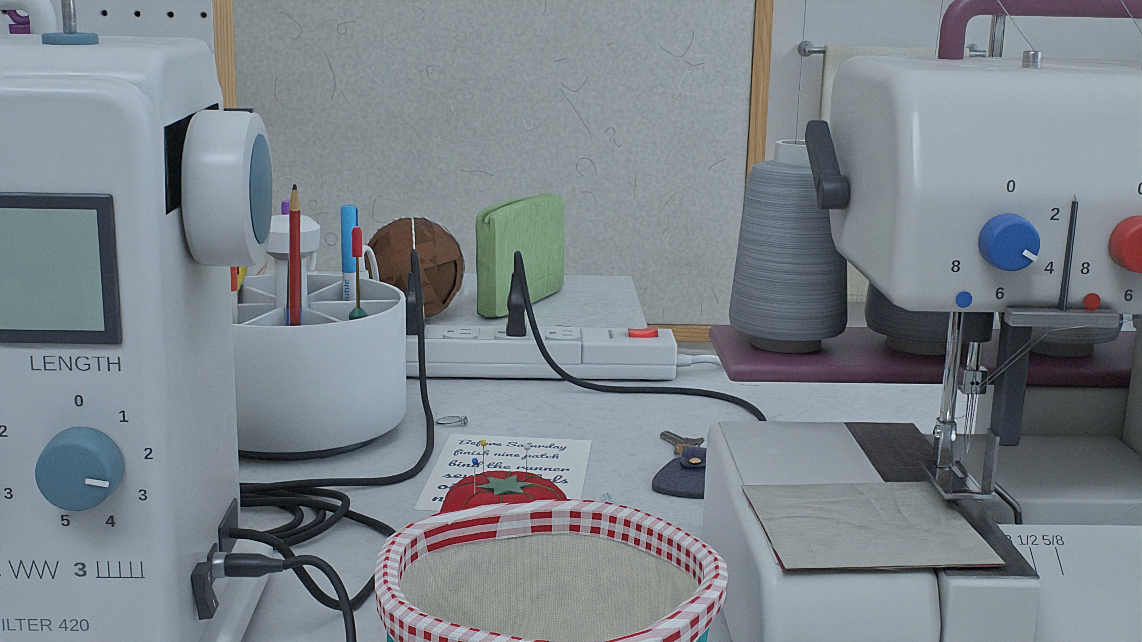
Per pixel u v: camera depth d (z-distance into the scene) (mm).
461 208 2367
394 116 2324
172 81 560
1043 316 550
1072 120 550
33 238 532
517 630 582
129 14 1070
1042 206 544
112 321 541
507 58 2304
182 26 1074
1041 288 553
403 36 2291
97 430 552
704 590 494
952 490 606
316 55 2295
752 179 726
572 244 2388
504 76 2312
